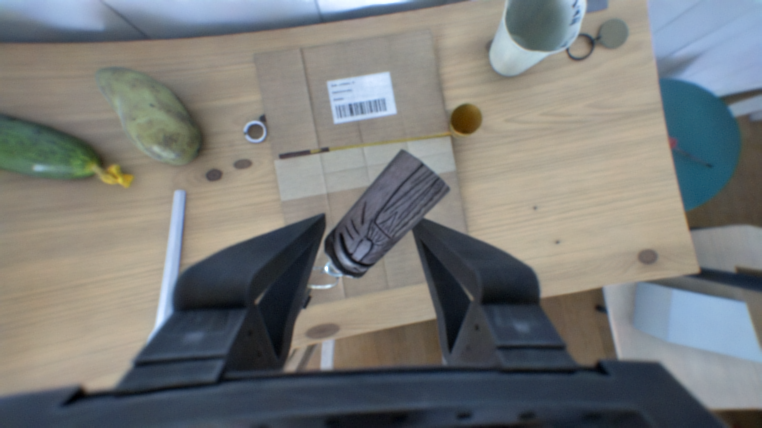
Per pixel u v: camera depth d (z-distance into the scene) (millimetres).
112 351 272
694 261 302
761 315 354
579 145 300
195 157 280
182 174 279
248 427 52
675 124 592
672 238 302
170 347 60
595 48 304
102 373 271
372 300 285
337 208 282
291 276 111
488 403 55
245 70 285
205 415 51
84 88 278
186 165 280
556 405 55
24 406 53
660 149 304
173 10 270
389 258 283
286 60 283
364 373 61
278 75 283
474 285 76
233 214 280
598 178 300
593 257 297
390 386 56
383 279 282
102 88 241
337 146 270
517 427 64
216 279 68
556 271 295
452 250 91
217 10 275
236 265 73
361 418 54
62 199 274
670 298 521
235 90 284
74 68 278
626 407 57
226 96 284
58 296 271
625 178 301
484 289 73
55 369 270
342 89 285
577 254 297
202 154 281
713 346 519
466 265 80
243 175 282
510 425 66
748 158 1077
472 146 295
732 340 520
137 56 281
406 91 289
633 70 305
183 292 67
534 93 299
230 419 50
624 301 576
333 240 129
